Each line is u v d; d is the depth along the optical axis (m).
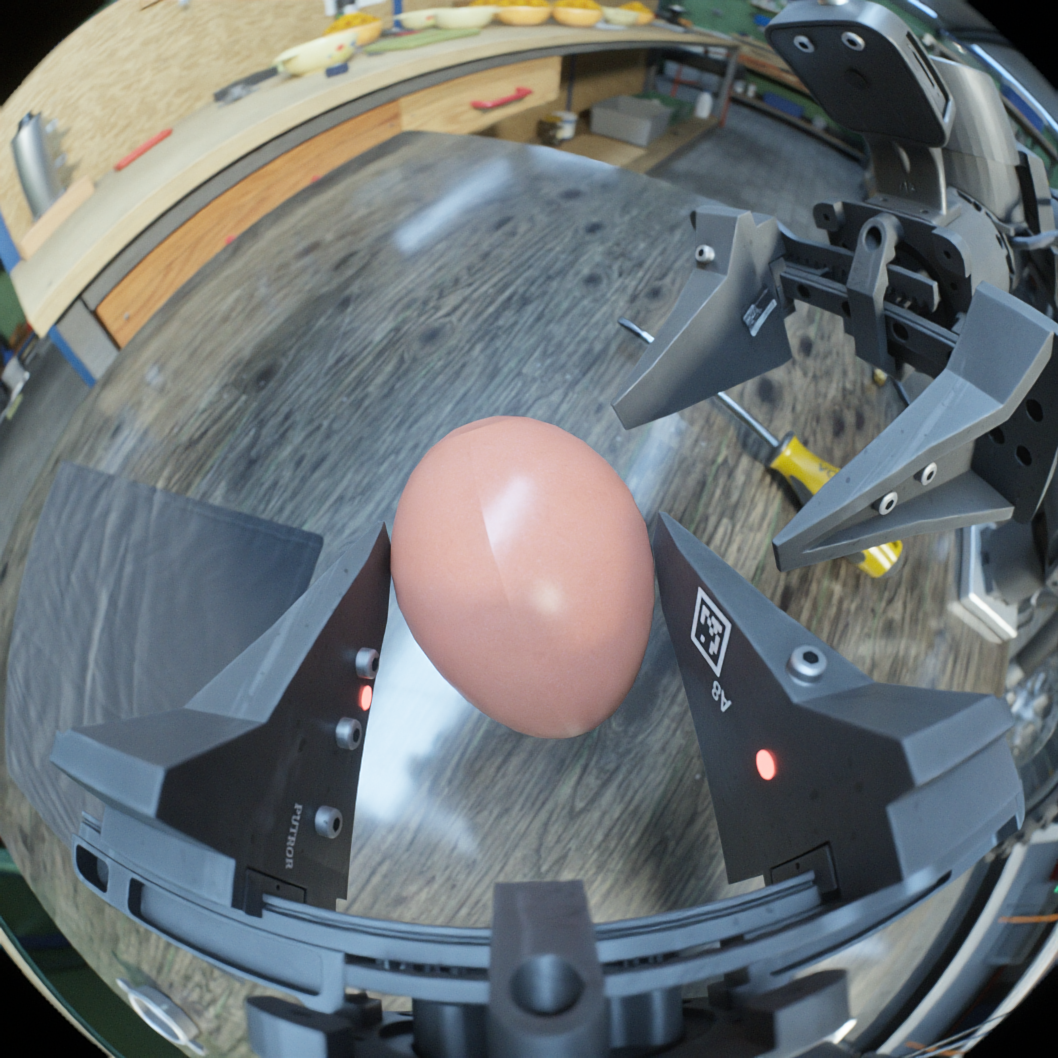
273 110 0.322
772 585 0.231
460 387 0.268
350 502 0.238
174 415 0.257
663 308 0.305
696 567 0.086
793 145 2.480
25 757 0.143
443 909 0.164
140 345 0.285
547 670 0.086
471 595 0.083
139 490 0.233
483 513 0.084
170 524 0.226
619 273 0.317
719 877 0.172
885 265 0.086
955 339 0.078
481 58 0.508
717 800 0.080
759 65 2.229
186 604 0.209
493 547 0.082
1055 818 0.630
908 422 0.070
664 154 1.649
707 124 1.982
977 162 0.056
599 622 0.087
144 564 0.215
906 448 0.069
